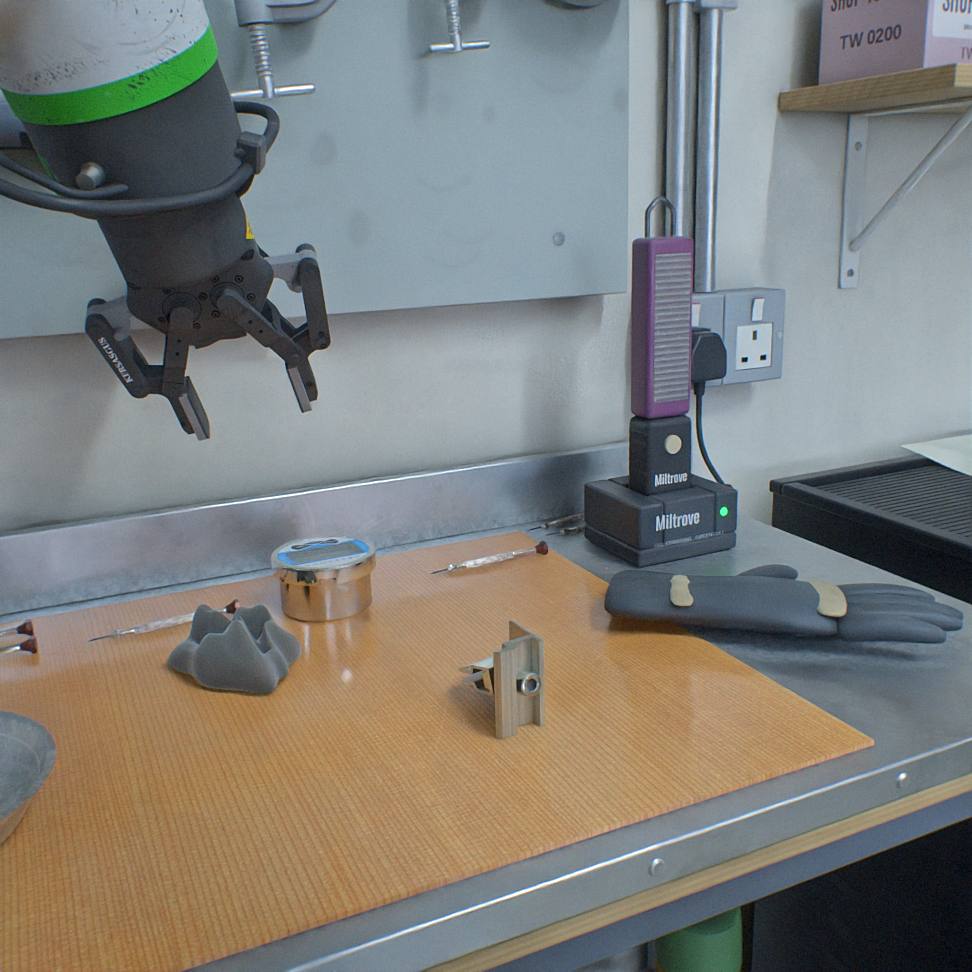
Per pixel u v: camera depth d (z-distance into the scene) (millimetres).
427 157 785
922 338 1101
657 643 642
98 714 574
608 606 656
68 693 600
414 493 850
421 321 849
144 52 447
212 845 451
